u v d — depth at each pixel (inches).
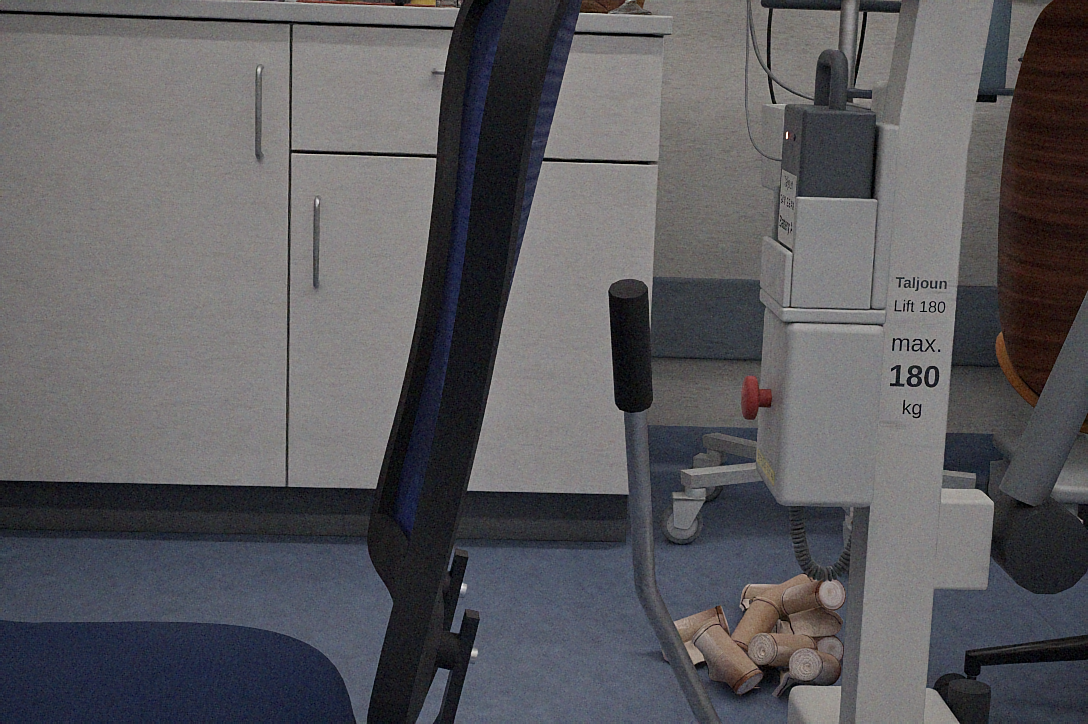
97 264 117.29
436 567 37.63
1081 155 84.02
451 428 36.94
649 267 118.93
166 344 118.44
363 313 118.65
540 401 120.25
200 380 118.98
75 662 47.49
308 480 120.53
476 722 92.48
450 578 47.14
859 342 58.74
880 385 59.15
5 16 114.19
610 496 124.51
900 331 59.94
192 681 46.62
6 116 115.32
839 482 59.57
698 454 136.51
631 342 52.75
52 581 112.44
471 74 50.89
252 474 120.29
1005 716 95.93
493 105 33.74
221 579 113.99
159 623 51.95
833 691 74.86
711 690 98.08
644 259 118.82
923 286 59.70
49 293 117.50
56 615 106.27
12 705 44.29
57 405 118.86
